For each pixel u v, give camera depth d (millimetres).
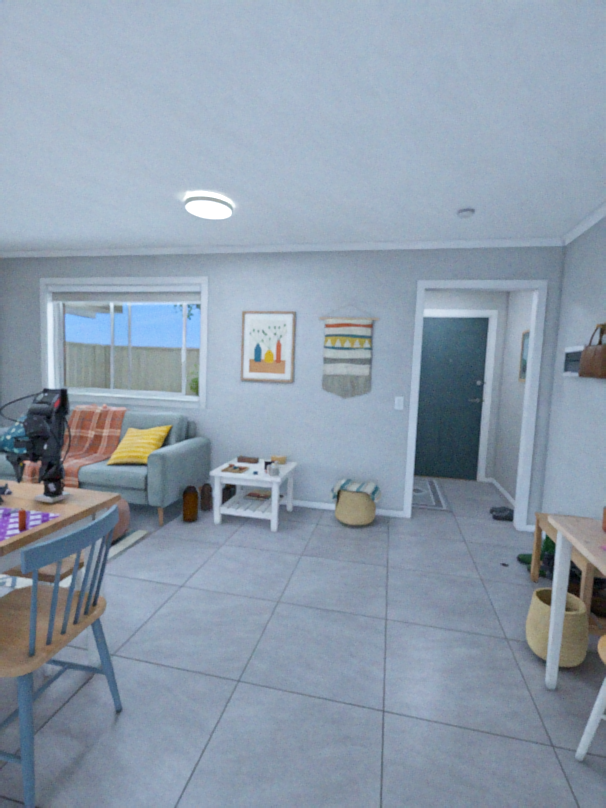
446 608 2273
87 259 4150
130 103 1766
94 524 1277
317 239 3501
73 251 4148
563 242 3237
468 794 1267
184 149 2125
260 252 3768
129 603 2201
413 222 3021
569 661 1799
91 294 4225
